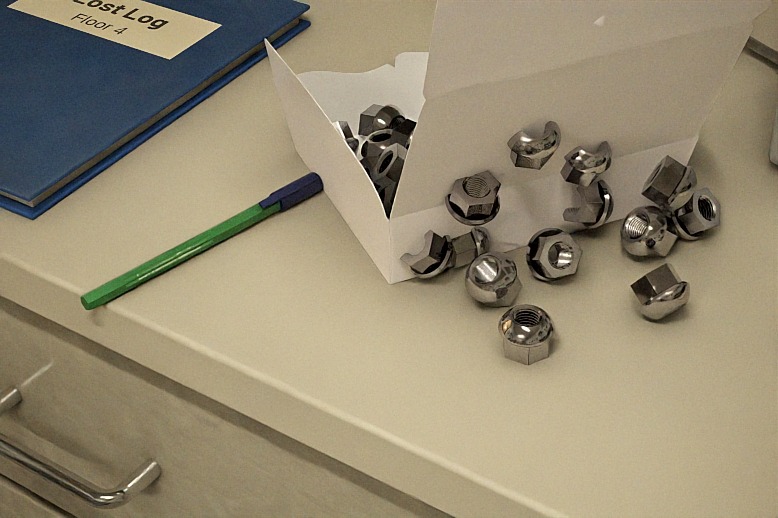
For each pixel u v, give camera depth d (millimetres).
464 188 627
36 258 687
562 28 565
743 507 552
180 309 654
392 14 882
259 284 668
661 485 562
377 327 642
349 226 702
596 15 568
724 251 683
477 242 662
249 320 647
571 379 612
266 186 733
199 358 636
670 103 648
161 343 648
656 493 558
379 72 760
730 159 747
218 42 828
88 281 672
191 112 793
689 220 678
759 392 604
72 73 801
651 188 664
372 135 734
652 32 591
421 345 631
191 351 637
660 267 632
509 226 673
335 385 611
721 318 643
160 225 707
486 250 666
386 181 685
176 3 868
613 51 591
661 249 669
